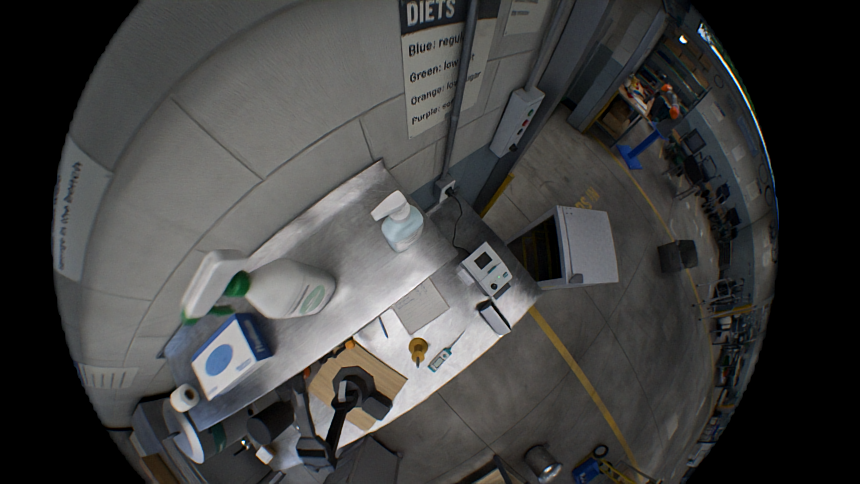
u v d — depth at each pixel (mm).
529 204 1994
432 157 600
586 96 1865
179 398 245
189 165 171
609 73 1393
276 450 654
